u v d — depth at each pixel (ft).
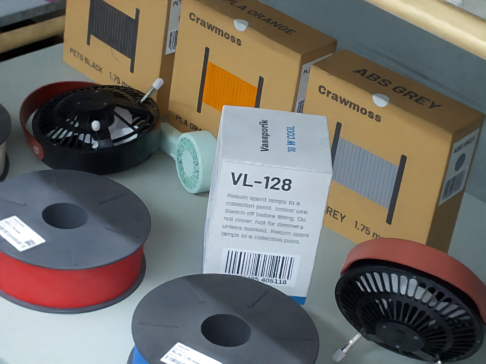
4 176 5.435
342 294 4.749
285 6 6.464
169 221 5.348
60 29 6.914
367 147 5.180
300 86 5.381
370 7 6.096
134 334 4.375
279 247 4.839
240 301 4.609
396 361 4.789
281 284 4.933
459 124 4.963
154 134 5.563
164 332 4.406
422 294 4.422
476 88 5.828
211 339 4.585
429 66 5.969
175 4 5.745
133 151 5.474
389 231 5.262
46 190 5.029
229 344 4.604
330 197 5.399
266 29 5.430
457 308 4.424
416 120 4.981
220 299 4.603
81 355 4.573
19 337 4.607
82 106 5.532
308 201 4.729
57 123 5.528
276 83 5.421
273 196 4.716
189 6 5.620
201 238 5.278
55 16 7.704
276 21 5.510
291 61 5.325
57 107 5.623
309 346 4.451
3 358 4.503
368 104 5.102
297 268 4.893
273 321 4.539
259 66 5.455
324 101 5.238
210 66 5.653
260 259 4.869
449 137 4.919
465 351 4.608
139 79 6.004
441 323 4.464
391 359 4.795
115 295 4.847
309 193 4.711
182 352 4.325
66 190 5.048
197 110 5.802
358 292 4.840
